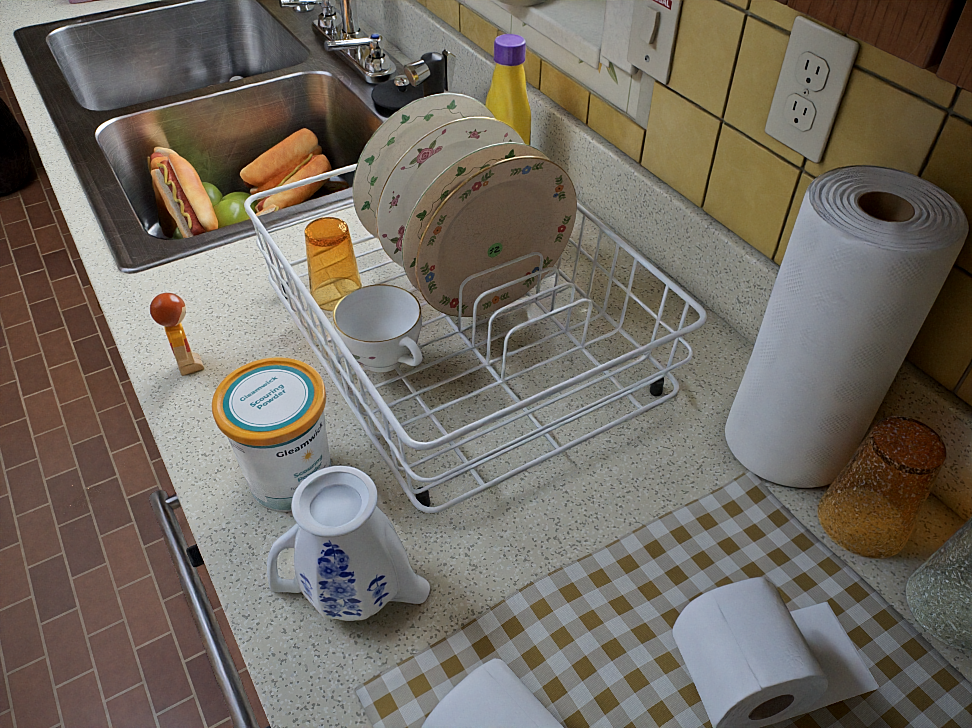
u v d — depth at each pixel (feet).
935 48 0.965
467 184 2.505
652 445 2.652
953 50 0.943
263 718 4.969
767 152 2.636
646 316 3.098
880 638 2.179
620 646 2.161
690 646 1.998
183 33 5.288
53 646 5.288
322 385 2.302
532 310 3.119
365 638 2.177
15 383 6.947
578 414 2.644
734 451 2.600
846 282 1.986
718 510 2.467
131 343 2.978
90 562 5.726
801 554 2.361
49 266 8.079
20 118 10.167
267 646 2.159
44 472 6.281
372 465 2.588
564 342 2.994
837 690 2.078
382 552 2.033
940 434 2.404
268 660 2.132
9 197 8.932
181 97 4.297
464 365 2.907
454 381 2.851
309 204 3.602
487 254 2.831
